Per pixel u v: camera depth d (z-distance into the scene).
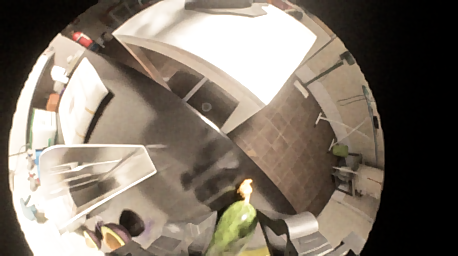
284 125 0.869
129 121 0.124
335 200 0.722
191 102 0.962
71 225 0.116
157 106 0.117
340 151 0.614
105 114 0.129
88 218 0.182
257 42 0.084
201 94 0.939
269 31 0.072
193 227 0.069
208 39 0.093
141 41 0.120
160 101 0.116
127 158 0.127
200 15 0.081
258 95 0.100
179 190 0.128
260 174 0.113
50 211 0.072
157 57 0.918
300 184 0.919
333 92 0.403
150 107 0.118
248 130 0.933
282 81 0.091
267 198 0.116
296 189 0.933
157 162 0.127
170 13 0.083
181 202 0.130
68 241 0.128
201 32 0.091
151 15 0.085
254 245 0.128
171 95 0.113
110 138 0.132
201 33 0.092
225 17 0.077
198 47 0.098
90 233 0.157
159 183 0.130
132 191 0.139
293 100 0.804
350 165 0.572
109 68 0.117
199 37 0.094
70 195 0.089
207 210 0.127
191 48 0.099
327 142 0.778
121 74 0.116
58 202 0.102
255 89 0.099
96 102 0.114
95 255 0.182
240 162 0.114
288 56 0.079
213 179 0.121
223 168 0.118
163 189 0.131
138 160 0.127
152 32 0.097
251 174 0.115
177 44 0.099
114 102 0.124
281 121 0.869
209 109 0.950
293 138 0.871
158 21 0.090
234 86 0.118
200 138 0.116
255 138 0.934
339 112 0.472
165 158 0.125
